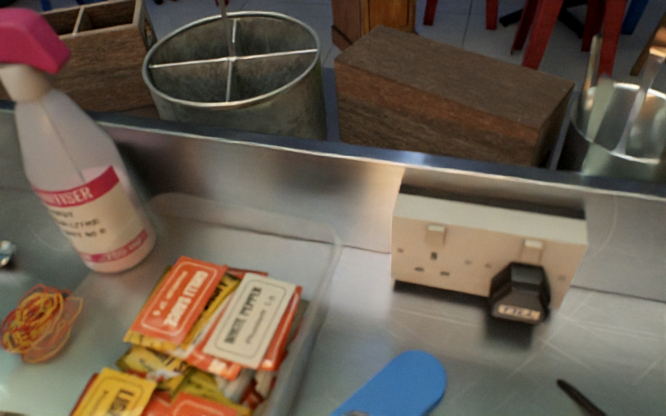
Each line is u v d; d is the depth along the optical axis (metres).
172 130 0.473
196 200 0.533
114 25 0.706
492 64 0.525
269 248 0.525
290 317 0.408
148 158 0.505
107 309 0.487
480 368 0.424
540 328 0.445
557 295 0.430
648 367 0.414
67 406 0.424
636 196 0.382
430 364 0.415
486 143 0.496
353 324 0.459
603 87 0.387
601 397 0.400
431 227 0.407
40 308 0.471
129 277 0.512
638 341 0.430
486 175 0.407
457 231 0.407
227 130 0.468
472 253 0.421
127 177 0.479
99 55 0.649
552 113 0.468
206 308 0.419
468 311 0.461
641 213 0.392
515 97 0.484
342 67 0.554
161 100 0.544
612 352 0.425
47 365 0.451
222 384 0.382
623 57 2.252
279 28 0.655
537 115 0.464
